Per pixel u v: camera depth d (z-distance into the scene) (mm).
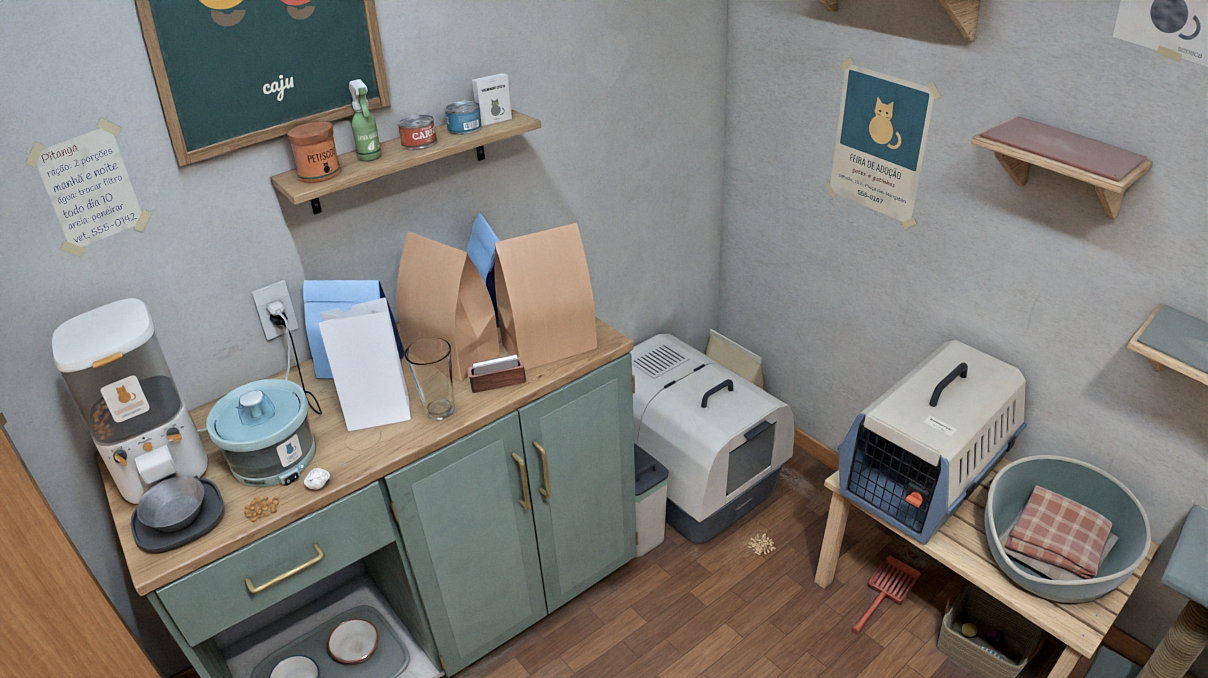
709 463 2029
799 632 1951
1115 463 1654
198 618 1259
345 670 1790
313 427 1506
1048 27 1433
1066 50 1422
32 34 1096
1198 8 1178
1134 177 1294
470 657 1812
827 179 2065
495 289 1651
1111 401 1616
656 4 1939
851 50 1844
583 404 1695
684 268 2442
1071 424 1722
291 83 1427
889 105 1819
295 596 1930
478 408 1543
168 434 1286
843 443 1758
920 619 1951
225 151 1390
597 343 1720
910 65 1731
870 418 1664
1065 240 1582
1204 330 1345
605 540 1971
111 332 1212
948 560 1637
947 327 1926
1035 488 1690
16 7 1061
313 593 1966
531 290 1579
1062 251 1597
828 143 2015
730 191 2383
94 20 1156
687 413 2129
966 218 1768
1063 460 1703
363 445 1458
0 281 1211
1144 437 1572
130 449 1259
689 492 2108
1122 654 1771
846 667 1849
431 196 1754
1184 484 1519
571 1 1774
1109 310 1551
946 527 1719
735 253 2471
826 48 1901
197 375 1549
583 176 2022
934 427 1614
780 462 2279
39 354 1307
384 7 1496
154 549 1212
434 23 1581
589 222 2103
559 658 1921
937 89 1700
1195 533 1382
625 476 1911
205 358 1547
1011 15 1487
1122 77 1350
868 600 2020
